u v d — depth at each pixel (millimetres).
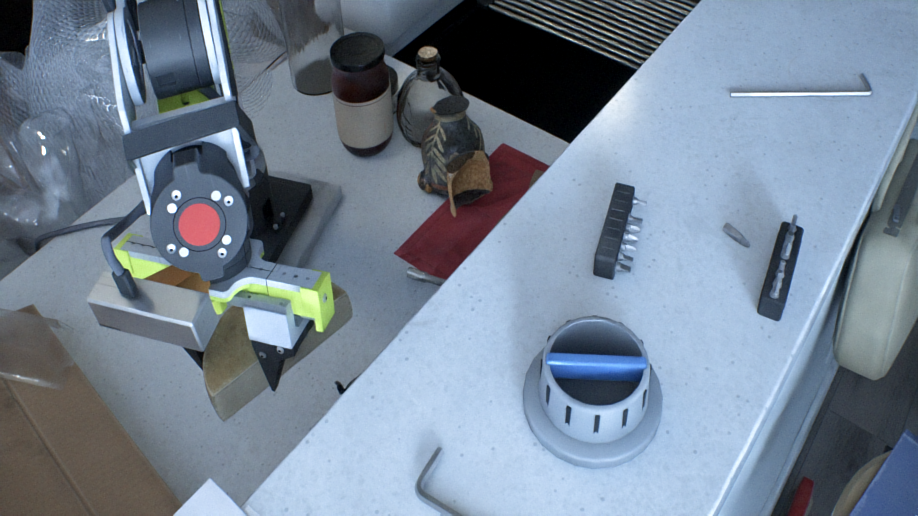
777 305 571
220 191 507
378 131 1100
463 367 565
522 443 525
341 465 519
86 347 931
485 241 641
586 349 553
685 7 1450
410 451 524
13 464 752
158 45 512
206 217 512
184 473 822
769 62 786
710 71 778
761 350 564
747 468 1002
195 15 517
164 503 746
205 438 848
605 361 511
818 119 727
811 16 840
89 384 838
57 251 1035
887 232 1095
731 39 813
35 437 781
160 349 926
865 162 688
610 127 727
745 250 626
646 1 1463
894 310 1107
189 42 517
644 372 507
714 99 749
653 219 651
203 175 498
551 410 512
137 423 862
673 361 561
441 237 1024
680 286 605
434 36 1418
